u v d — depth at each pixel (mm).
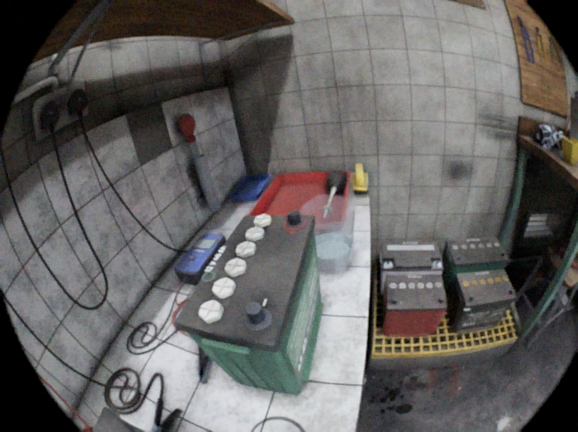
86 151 383
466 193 988
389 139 963
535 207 892
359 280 532
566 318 625
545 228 1031
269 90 962
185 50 678
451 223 1088
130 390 310
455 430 516
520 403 431
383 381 848
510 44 546
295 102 970
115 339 424
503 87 682
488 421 464
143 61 510
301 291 333
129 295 504
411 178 1027
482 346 710
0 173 140
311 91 931
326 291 520
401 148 970
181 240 729
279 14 589
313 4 722
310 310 393
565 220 831
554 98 553
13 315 137
